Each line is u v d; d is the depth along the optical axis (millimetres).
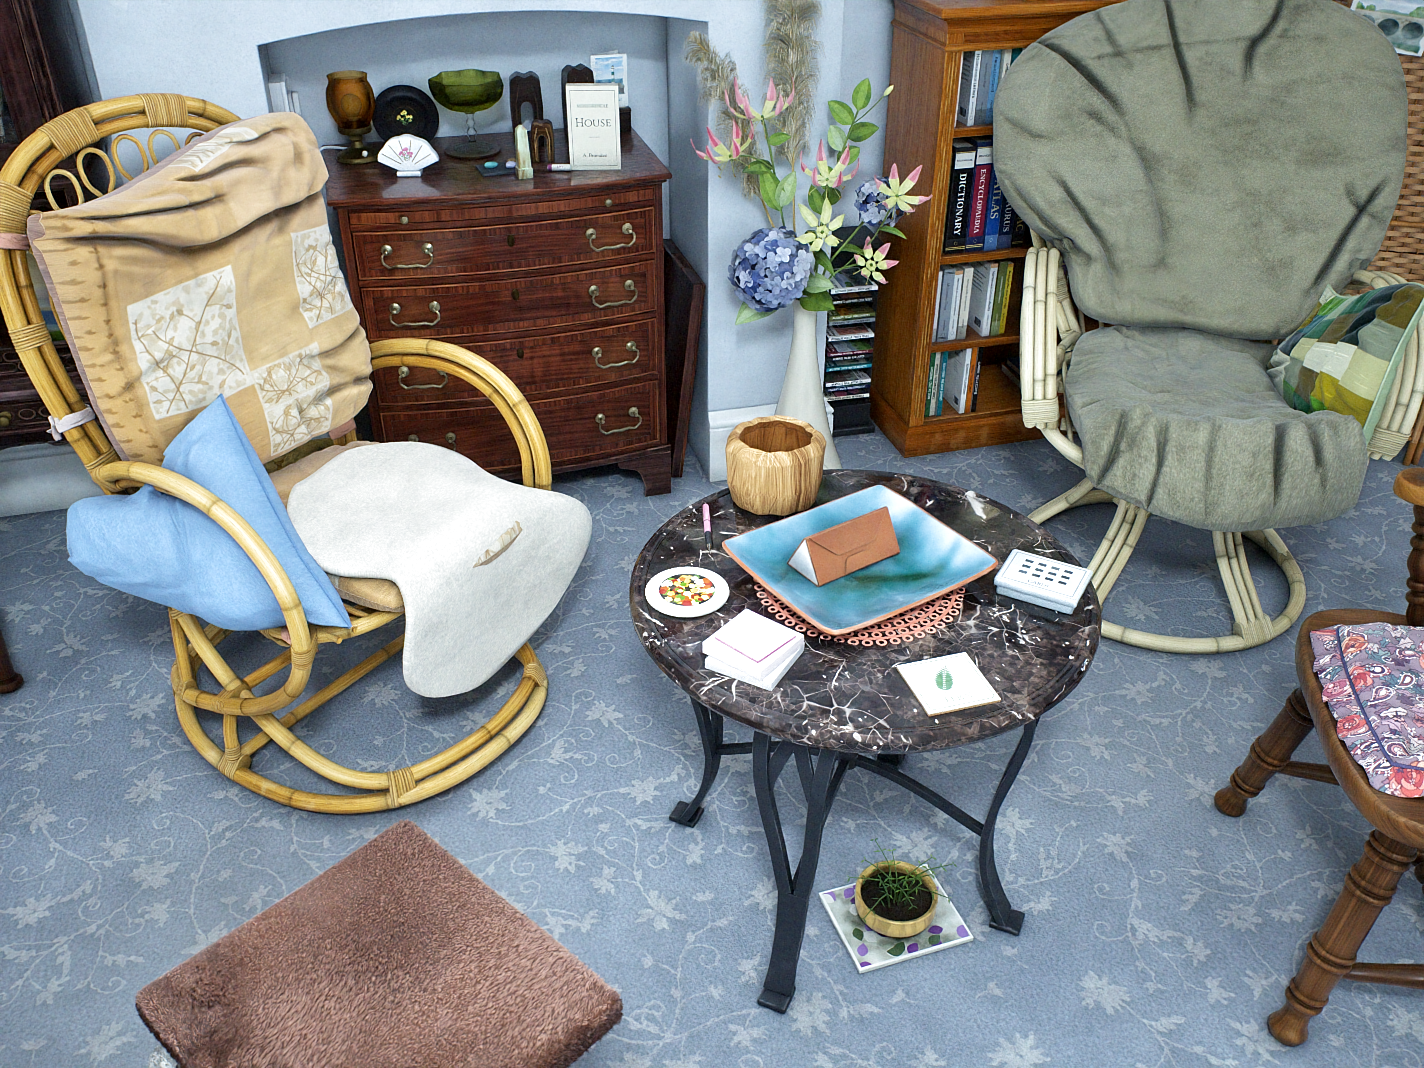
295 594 1911
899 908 2021
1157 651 2659
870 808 2270
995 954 2003
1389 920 2064
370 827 2225
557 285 2793
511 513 2244
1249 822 2246
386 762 2364
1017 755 1814
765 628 1683
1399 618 2012
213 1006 1331
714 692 1626
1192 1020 1903
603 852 2179
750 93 2669
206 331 2088
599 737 2425
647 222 2804
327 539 2133
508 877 2131
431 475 2303
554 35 2942
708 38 2680
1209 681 2576
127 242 1934
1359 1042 1873
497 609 2284
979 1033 1882
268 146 2097
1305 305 2679
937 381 3320
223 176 2031
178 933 2029
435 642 2130
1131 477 2356
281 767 2351
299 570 1991
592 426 3007
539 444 2302
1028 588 1778
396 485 2288
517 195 2643
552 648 2656
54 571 2886
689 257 3107
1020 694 1625
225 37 2425
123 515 1967
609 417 3013
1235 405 2459
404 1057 1281
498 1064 1273
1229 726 2461
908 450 3341
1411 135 2926
